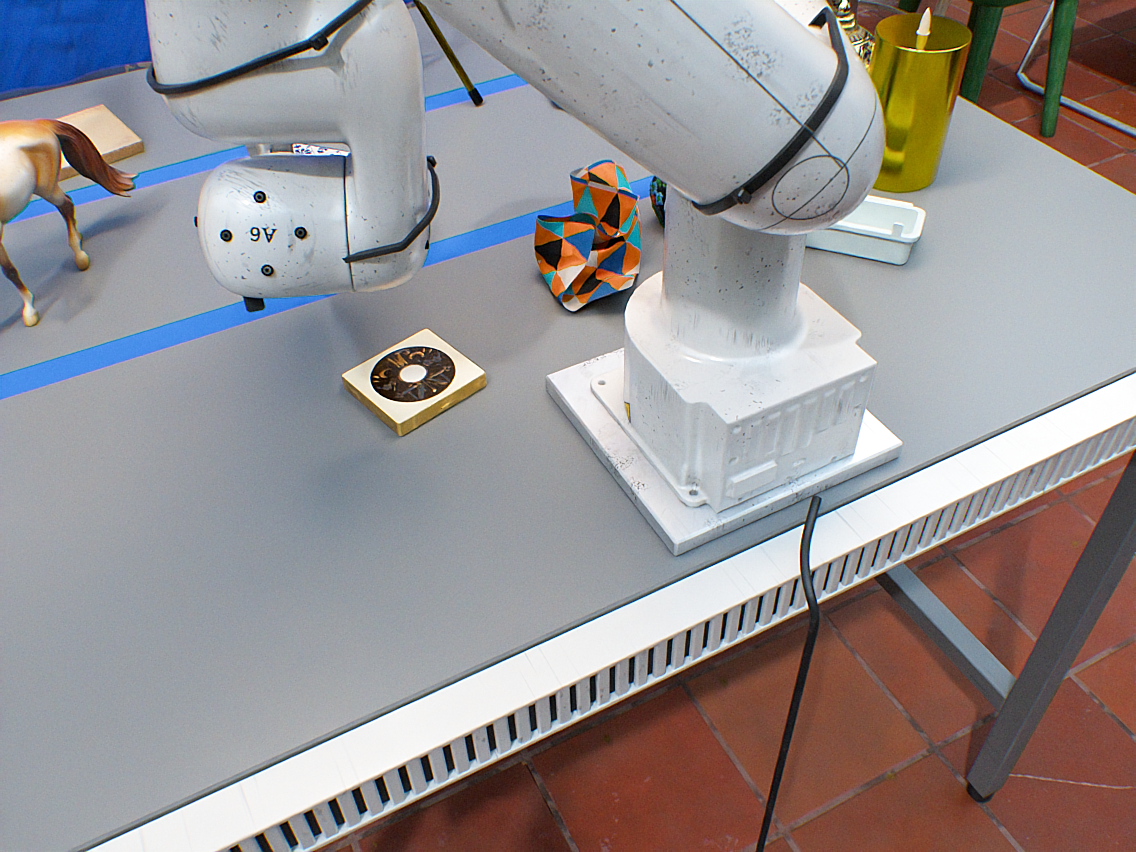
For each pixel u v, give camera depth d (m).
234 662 0.561
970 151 0.929
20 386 0.733
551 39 0.361
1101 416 0.682
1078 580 1.030
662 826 1.328
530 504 0.638
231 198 0.521
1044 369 0.713
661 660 0.584
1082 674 1.470
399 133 0.500
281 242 0.527
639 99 0.377
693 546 0.605
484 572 0.600
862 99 0.401
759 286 0.559
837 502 0.632
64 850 0.488
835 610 1.563
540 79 0.379
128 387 0.729
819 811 1.337
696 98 0.376
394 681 0.549
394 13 0.480
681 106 0.378
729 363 0.590
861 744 1.402
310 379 0.729
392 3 0.481
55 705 0.545
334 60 0.467
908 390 0.702
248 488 0.655
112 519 0.639
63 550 0.622
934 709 1.437
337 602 0.588
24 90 2.728
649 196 0.890
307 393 0.719
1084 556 1.011
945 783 1.359
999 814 1.326
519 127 0.986
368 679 0.551
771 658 1.505
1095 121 2.617
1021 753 1.386
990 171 0.903
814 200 0.415
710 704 1.453
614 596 0.585
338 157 0.552
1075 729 1.409
